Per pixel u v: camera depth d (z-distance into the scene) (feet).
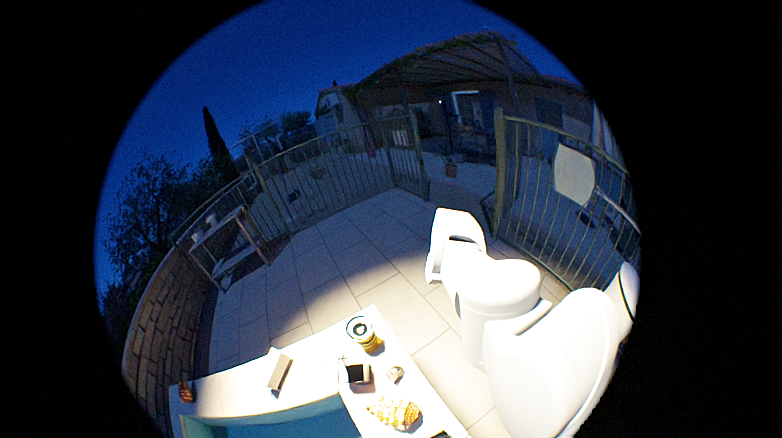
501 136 2.582
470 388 2.114
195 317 4.844
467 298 0.320
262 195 19.260
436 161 11.194
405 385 1.333
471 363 0.333
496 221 4.159
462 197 6.689
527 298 0.224
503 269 0.316
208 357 3.603
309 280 5.324
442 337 3.082
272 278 5.897
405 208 7.016
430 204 6.800
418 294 4.012
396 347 1.665
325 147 35.540
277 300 5.003
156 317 2.470
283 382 1.547
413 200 7.360
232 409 1.177
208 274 5.266
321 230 7.439
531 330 0.168
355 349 1.756
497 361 0.192
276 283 5.631
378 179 10.495
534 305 0.229
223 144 26.259
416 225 5.980
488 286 0.293
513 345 0.165
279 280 5.707
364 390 1.381
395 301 4.046
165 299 3.347
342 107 16.629
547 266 2.887
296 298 4.888
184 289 4.810
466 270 0.463
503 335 0.216
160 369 1.504
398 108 18.062
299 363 1.729
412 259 4.878
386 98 16.683
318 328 3.976
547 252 3.405
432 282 0.790
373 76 8.773
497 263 0.360
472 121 23.697
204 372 3.115
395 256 5.140
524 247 3.894
